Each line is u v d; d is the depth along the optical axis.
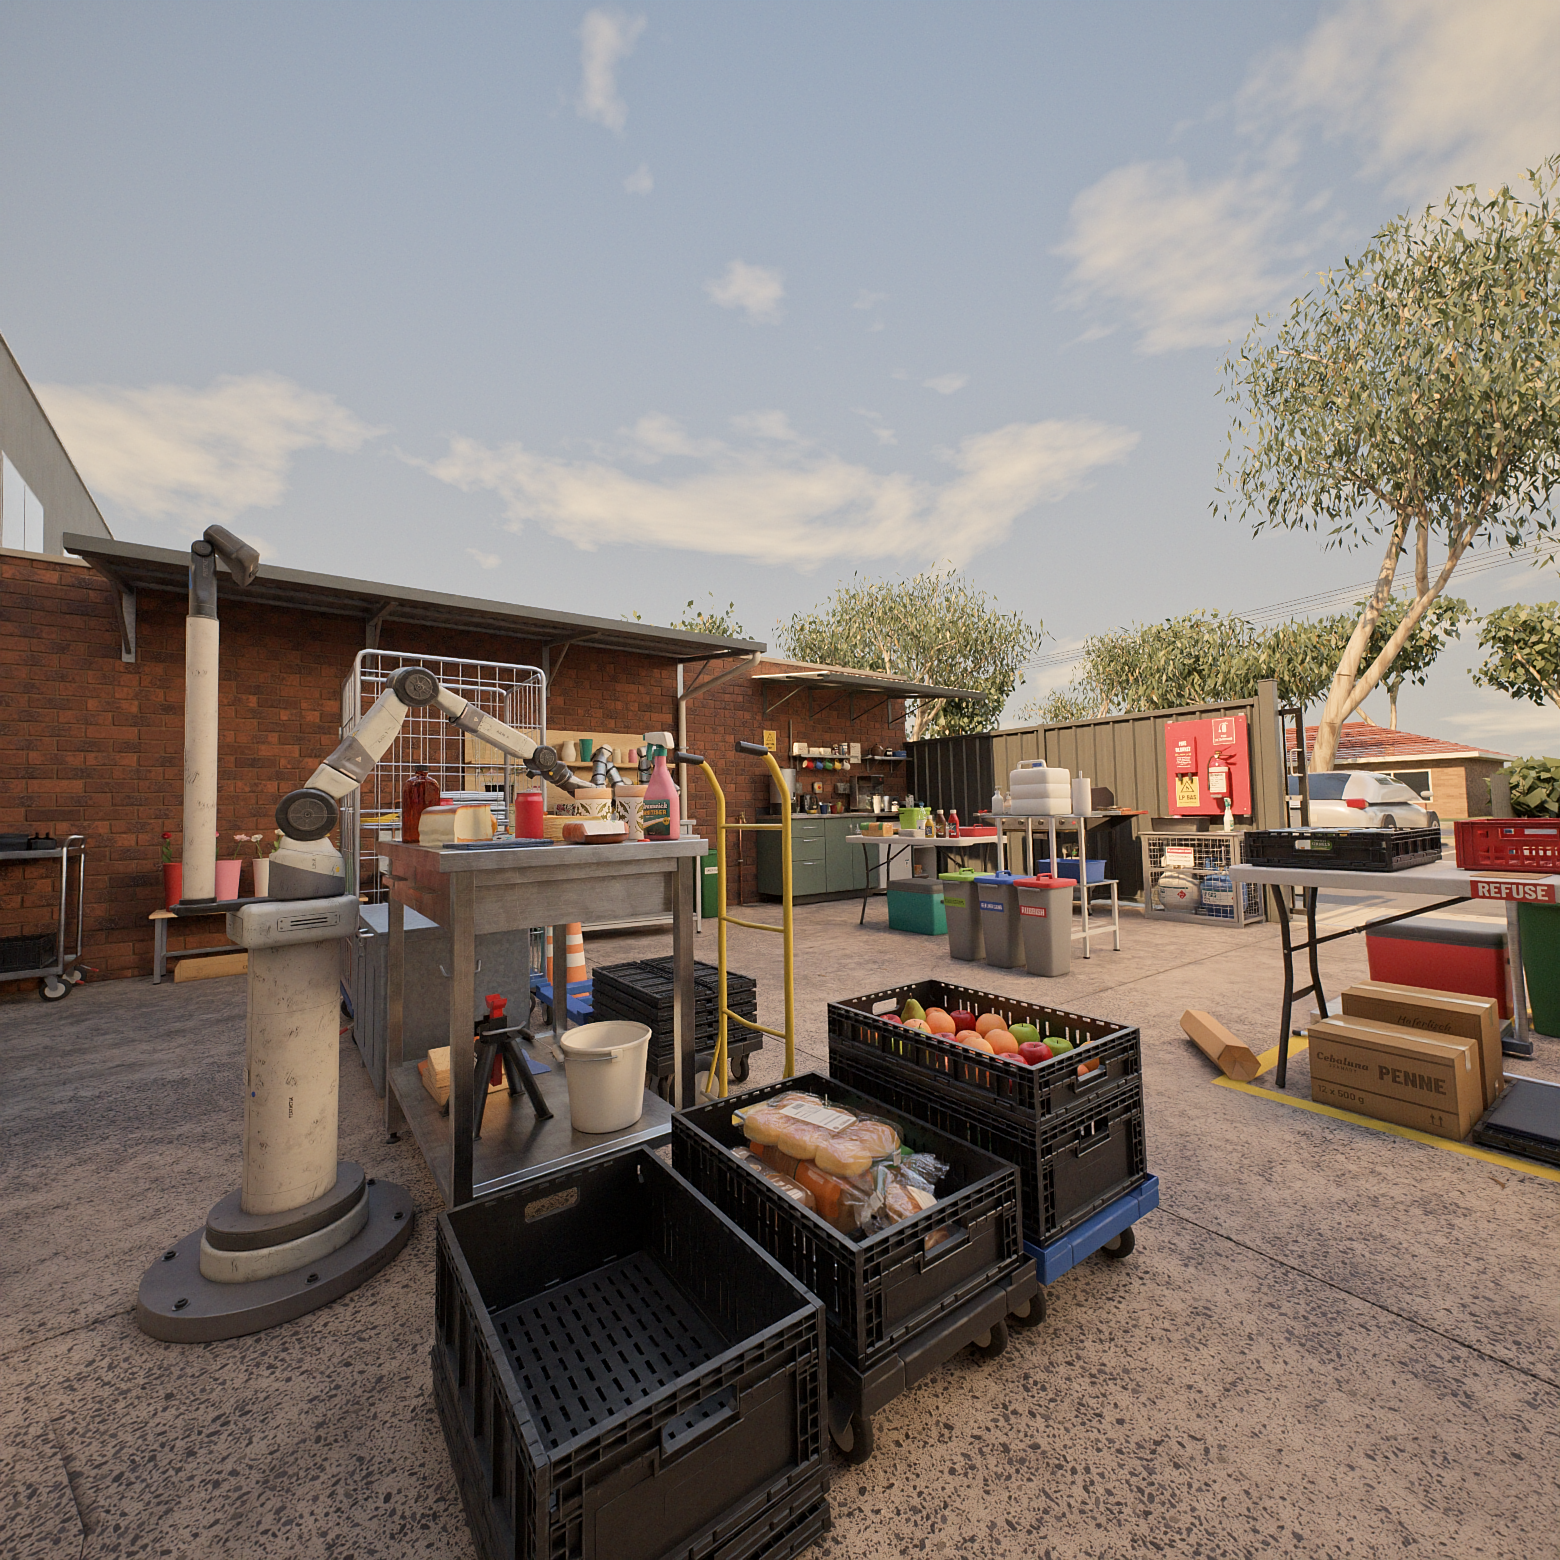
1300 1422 1.103
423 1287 1.448
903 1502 0.984
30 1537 0.985
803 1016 3.248
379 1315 1.373
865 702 8.412
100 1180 1.934
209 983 4.245
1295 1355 1.232
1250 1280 1.420
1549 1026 2.833
